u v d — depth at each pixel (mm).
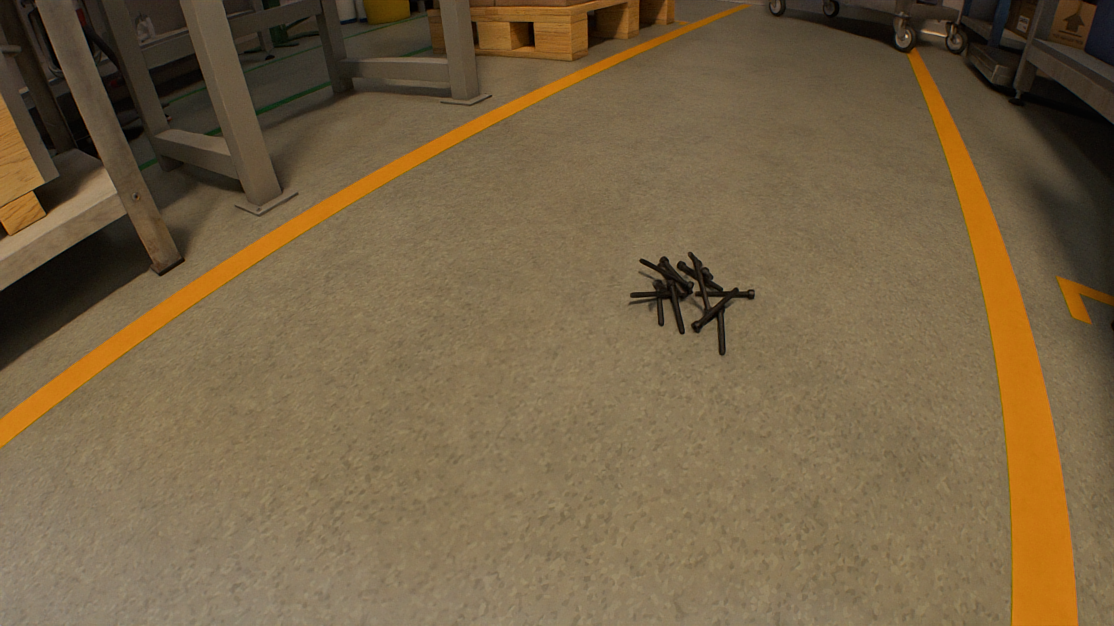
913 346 351
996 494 240
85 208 445
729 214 533
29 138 410
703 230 511
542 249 505
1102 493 217
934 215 508
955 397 305
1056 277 394
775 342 374
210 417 360
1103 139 742
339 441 337
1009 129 761
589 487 296
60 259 623
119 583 249
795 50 1257
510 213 569
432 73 940
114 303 506
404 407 358
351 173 712
